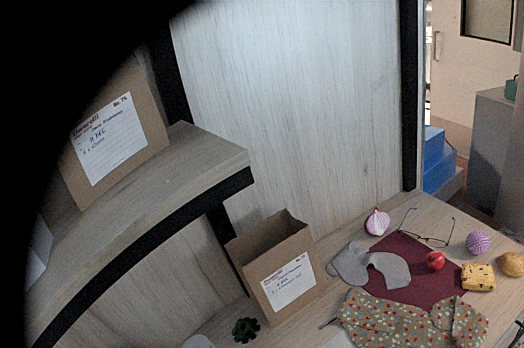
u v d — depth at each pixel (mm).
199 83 381
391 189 961
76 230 224
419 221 904
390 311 721
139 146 272
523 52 1241
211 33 324
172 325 641
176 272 583
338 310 732
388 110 745
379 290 757
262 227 633
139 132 260
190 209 259
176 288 603
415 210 935
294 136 610
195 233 571
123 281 484
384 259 809
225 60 384
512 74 1897
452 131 2722
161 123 282
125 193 249
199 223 566
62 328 191
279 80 492
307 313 729
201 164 256
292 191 703
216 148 275
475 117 1889
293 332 701
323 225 847
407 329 690
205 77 381
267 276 605
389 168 895
